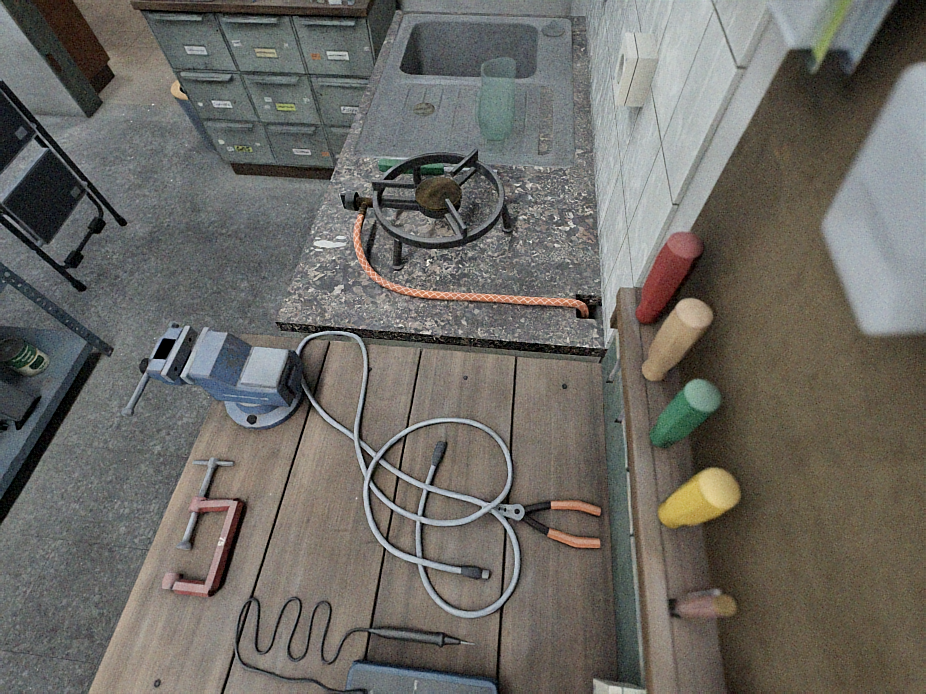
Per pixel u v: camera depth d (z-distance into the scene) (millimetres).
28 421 1569
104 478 1582
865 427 218
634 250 660
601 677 539
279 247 2131
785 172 298
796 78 295
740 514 317
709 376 380
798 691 247
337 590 592
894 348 205
